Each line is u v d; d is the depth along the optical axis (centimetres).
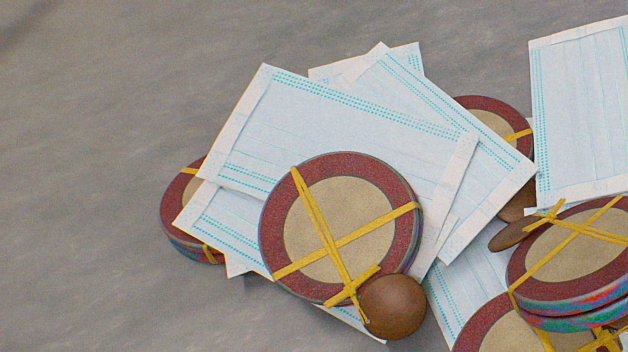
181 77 54.2
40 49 56.9
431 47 58.0
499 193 40.5
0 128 49.3
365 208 36.9
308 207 36.5
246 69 55.2
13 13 61.0
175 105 51.6
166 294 38.8
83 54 56.4
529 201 41.7
